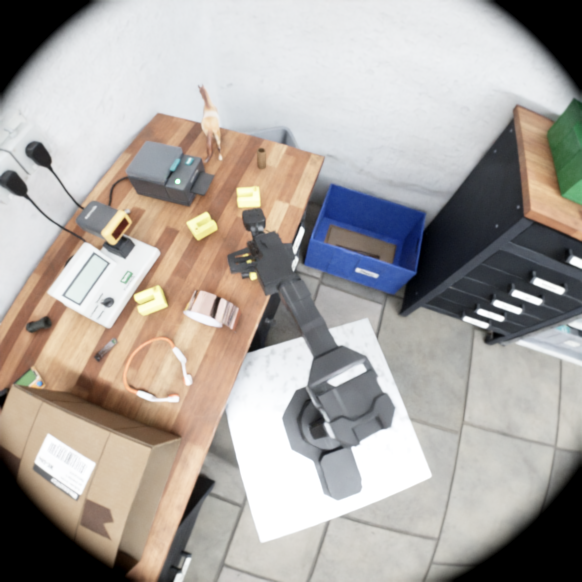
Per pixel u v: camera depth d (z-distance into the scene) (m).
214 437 1.343
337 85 1.195
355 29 0.981
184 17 0.984
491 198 1.016
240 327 0.717
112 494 0.412
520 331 1.358
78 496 0.404
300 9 0.980
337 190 1.646
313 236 1.553
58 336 0.675
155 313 0.717
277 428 0.786
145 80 0.945
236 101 1.433
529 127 0.889
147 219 0.825
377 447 0.780
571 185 0.724
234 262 0.653
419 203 1.636
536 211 0.731
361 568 1.143
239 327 0.717
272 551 1.160
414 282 1.582
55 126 0.693
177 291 0.744
